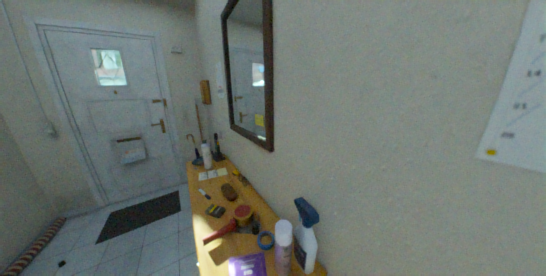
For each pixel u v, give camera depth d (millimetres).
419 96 207
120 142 1666
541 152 127
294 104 456
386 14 221
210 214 662
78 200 1544
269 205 750
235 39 749
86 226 1407
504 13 132
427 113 203
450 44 171
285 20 422
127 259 1114
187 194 1964
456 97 175
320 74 354
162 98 1810
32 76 1168
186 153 2135
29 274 947
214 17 1029
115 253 1156
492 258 163
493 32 141
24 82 1148
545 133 123
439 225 207
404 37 209
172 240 1298
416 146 220
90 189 1589
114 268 1042
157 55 1675
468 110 168
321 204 426
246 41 647
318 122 387
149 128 1805
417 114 213
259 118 664
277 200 664
